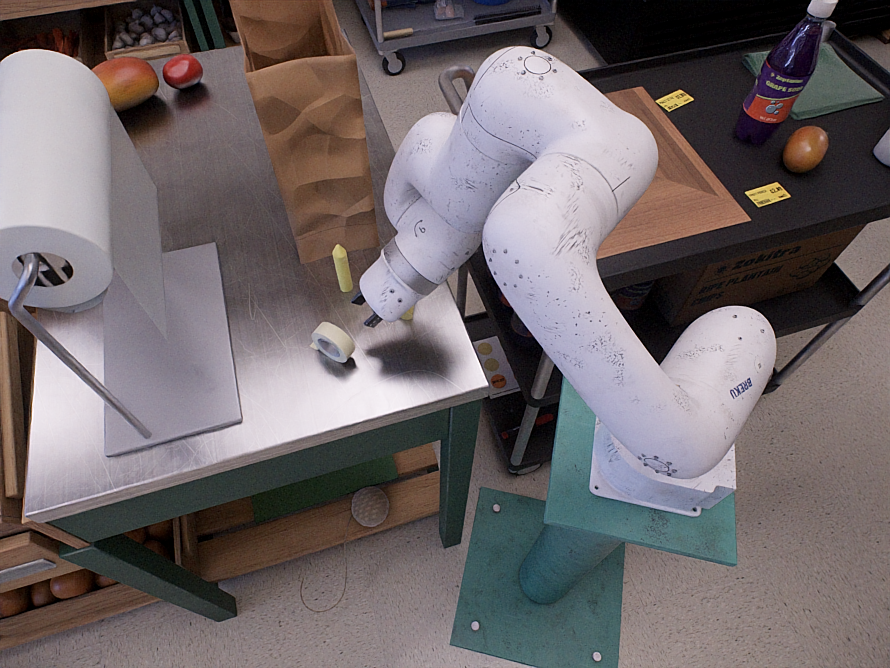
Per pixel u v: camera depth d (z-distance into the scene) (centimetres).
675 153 96.6
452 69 94.2
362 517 126.0
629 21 222.6
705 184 92.7
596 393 43.7
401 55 242.5
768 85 89.4
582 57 257.4
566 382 77.5
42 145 48.8
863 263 194.8
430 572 141.4
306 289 82.3
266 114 64.0
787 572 142.0
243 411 72.1
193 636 133.6
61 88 53.9
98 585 114.9
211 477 73.0
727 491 63.2
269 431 70.6
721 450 44.5
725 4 222.8
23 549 73.4
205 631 134.2
